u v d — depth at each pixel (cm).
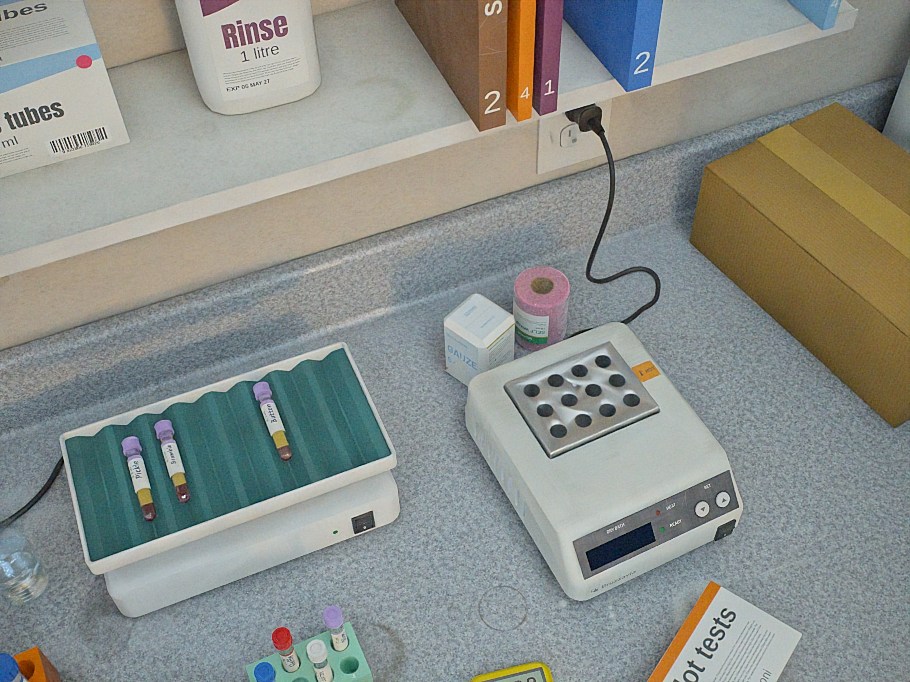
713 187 114.5
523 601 95.2
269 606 95.6
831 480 102.5
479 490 102.8
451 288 119.3
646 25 77.4
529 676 89.0
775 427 106.6
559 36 75.2
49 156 77.5
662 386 100.0
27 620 95.2
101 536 87.5
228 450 92.6
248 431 94.2
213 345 111.0
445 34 79.5
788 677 90.1
